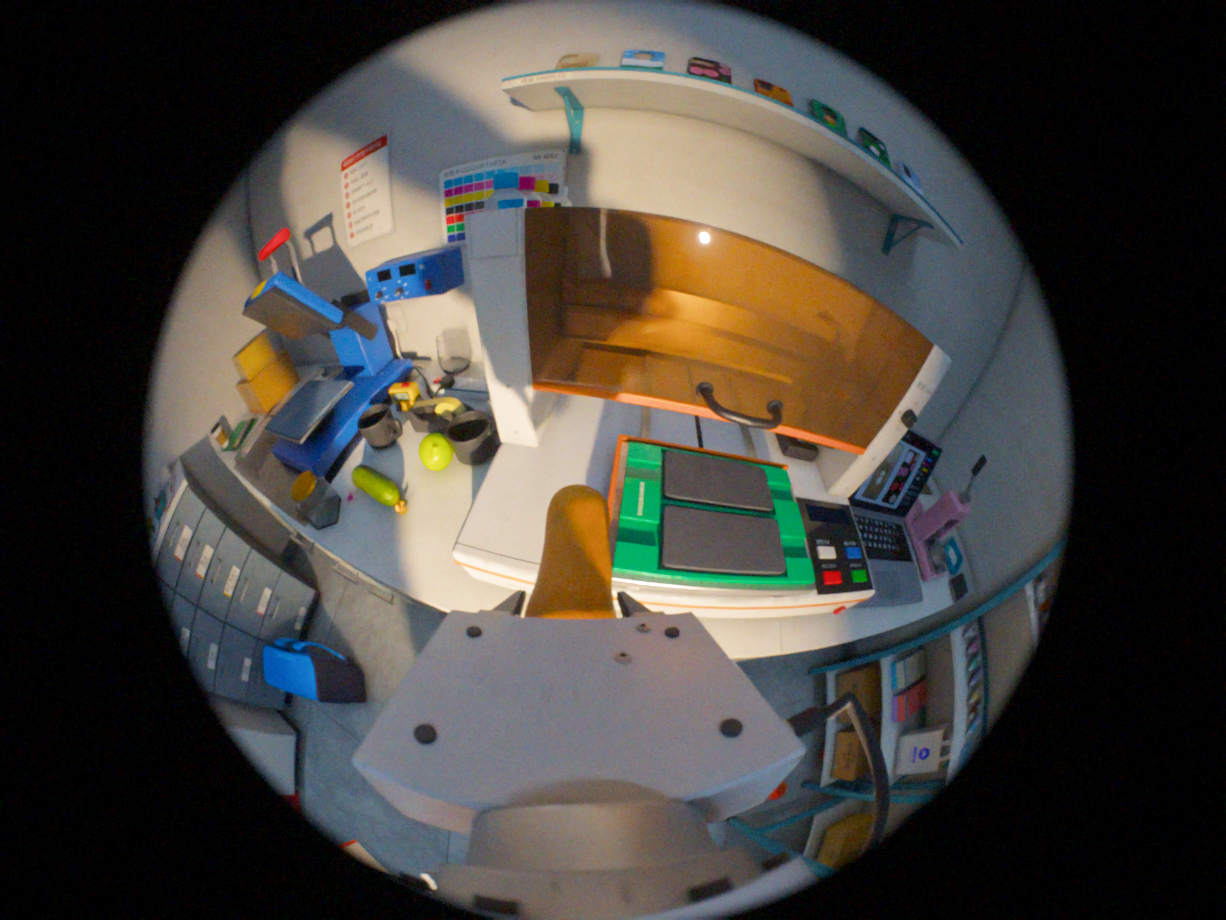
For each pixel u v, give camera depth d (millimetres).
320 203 278
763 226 384
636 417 456
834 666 682
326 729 375
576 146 311
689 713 54
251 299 173
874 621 314
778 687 788
